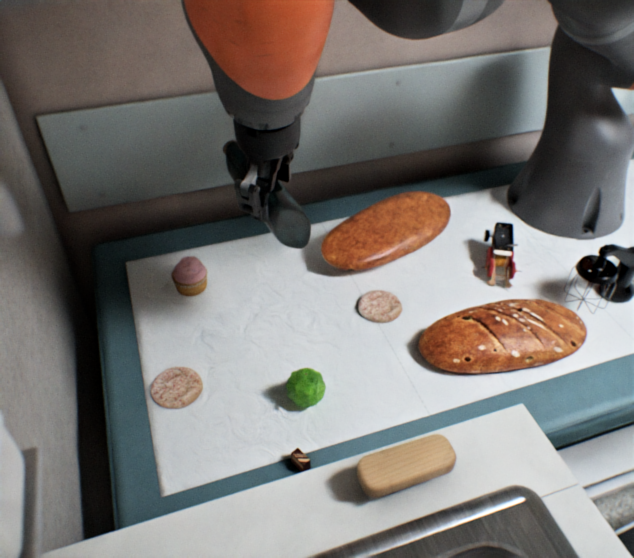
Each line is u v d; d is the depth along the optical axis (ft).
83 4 2.967
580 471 4.263
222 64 1.714
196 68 3.368
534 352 2.959
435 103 4.036
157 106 3.396
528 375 3.008
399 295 3.430
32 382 2.345
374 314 3.263
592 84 3.423
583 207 3.737
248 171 2.221
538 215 3.877
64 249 3.823
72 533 2.433
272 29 1.553
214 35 1.613
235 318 3.275
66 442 2.686
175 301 3.367
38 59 3.061
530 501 1.811
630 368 3.053
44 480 2.205
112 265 3.591
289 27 1.569
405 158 4.313
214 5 1.526
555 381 2.983
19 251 2.616
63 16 2.972
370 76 3.733
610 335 3.220
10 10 2.878
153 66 3.281
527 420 2.042
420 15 1.858
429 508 1.802
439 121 4.148
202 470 2.591
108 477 3.548
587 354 3.117
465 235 3.858
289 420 2.788
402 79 3.826
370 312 3.262
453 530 1.745
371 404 2.862
